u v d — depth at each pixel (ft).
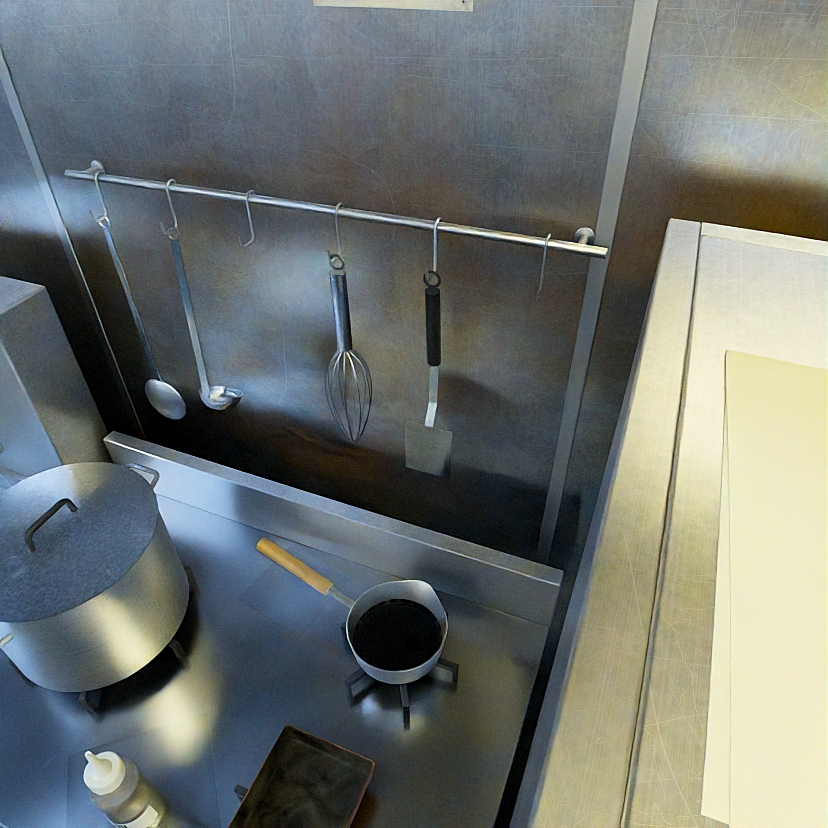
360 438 3.593
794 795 0.682
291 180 2.718
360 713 3.006
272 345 3.402
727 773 0.706
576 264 2.456
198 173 2.885
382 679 2.930
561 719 0.764
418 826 2.625
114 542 2.807
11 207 3.536
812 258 1.710
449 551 3.268
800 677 0.788
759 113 1.911
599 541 0.976
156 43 2.553
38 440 3.697
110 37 2.616
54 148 3.130
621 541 0.973
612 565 0.939
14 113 3.074
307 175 2.673
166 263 3.329
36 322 3.369
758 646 0.823
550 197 2.333
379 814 2.663
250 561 3.705
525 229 2.449
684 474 1.082
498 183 2.377
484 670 3.167
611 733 0.749
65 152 3.118
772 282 1.605
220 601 3.496
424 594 3.210
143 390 4.146
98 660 2.830
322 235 2.835
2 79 2.968
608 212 2.275
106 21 2.575
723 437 1.148
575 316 2.597
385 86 2.312
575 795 0.697
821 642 0.825
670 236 1.820
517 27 2.025
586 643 0.842
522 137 2.238
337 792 2.607
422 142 2.391
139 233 3.269
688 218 2.188
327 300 3.059
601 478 3.083
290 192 2.758
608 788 0.702
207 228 3.069
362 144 2.490
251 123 2.620
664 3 1.832
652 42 1.906
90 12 2.576
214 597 3.516
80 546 2.778
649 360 1.343
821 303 1.522
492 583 3.294
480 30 2.073
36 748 2.873
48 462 3.828
